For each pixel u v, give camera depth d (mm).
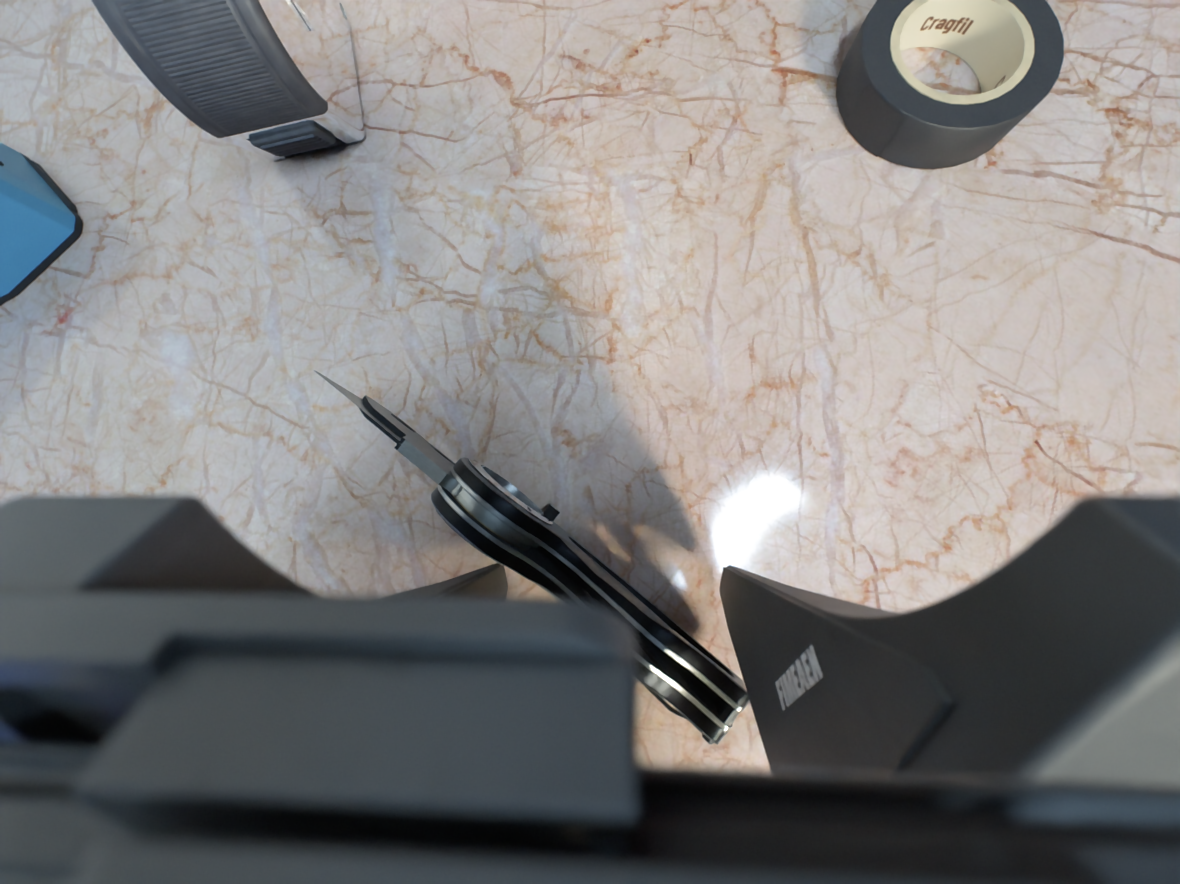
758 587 112
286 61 143
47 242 192
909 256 171
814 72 185
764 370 169
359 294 185
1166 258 164
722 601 145
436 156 192
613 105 189
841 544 158
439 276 184
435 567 167
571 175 186
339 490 174
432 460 140
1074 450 157
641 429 169
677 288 176
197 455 180
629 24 195
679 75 189
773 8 191
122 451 183
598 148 187
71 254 198
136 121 206
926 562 155
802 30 188
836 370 167
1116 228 167
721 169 182
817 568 157
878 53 163
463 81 196
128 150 204
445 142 193
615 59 193
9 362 192
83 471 183
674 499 164
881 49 164
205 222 195
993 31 168
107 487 181
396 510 171
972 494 157
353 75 194
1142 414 157
